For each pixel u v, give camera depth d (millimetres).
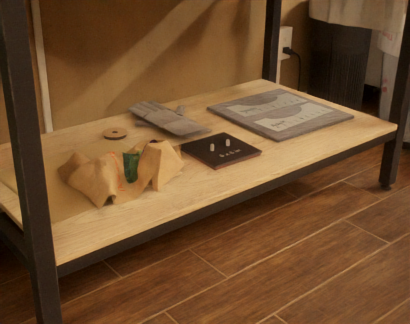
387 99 1987
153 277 1315
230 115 1630
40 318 1040
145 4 1651
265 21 1910
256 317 1195
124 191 1231
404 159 1914
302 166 1385
